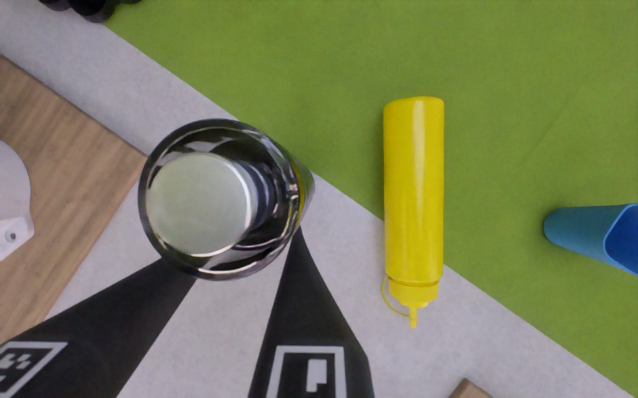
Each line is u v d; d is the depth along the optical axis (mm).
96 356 89
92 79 403
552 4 387
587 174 395
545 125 393
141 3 397
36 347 85
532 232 400
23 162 395
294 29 394
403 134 330
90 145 392
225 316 413
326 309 100
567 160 395
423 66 393
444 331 409
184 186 99
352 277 408
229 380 417
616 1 385
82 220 396
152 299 117
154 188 99
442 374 411
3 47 403
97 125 391
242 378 417
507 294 404
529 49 390
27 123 392
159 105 403
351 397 69
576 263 400
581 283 401
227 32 396
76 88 404
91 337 91
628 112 391
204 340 415
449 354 410
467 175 398
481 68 392
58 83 404
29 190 394
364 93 396
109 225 411
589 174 395
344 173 401
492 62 391
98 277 414
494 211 399
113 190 394
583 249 333
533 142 395
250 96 399
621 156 393
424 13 390
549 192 397
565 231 354
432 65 393
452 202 400
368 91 396
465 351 409
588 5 386
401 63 394
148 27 398
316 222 406
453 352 410
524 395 410
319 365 77
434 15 390
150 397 420
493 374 410
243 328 414
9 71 390
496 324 407
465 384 401
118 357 97
